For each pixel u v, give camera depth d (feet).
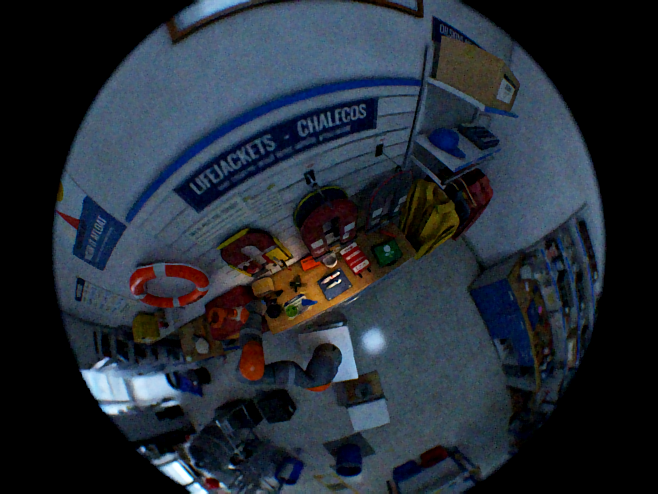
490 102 0.866
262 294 4.257
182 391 5.116
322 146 2.025
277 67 0.952
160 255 1.931
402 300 6.600
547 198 1.906
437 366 5.127
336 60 1.069
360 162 2.620
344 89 1.370
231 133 1.289
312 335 3.984
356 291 4.193
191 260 2.523
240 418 4.059
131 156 0.689
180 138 1.019
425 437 3.457
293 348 6.313
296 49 0.830
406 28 0.634
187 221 1.793
